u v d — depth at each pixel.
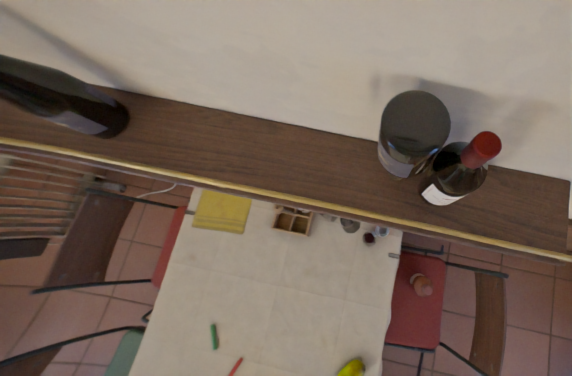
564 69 0.336
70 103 0.573
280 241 1.292
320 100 0.544
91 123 0.624
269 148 0.687
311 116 0.629
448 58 0.358
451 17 0.298
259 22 0.369
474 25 0.302
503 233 0.647
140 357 1.201
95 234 1.331
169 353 1.203
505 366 1.865
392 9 0.304
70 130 0.697
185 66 0.530
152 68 0.568
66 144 0.690
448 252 2.008
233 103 0.654
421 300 1.514
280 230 1.253
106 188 2.102
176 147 0.688
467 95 0.426
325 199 0.662
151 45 0.483
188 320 1.228
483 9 0.281
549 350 1.884
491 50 0.331
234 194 0.666
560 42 0.300
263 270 1.268
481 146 0.374
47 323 1.929
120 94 0.716
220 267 1.271
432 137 0.395
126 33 0.463
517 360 1.871
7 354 1.906
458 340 1.895
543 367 1.864
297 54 0.417
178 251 1.285
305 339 1.212
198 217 1.313
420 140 0.394
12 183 2.112
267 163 0.680
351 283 1.256
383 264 1.272
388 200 0.661
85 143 0.690
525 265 1.990
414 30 0.325
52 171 2.130
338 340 1.211
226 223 1.307
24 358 1.246
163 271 1.546
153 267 1.990
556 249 0.640
